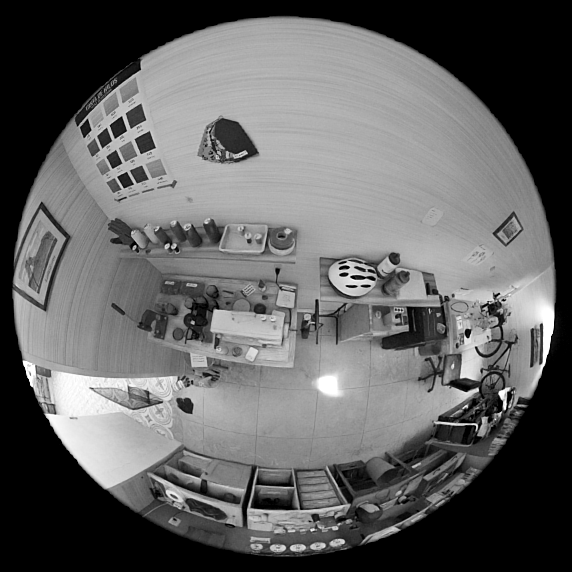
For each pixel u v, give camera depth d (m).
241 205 0.633
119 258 0.760
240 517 0.359
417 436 1.245
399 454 1.160
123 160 0.326
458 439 0.667
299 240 0.824
